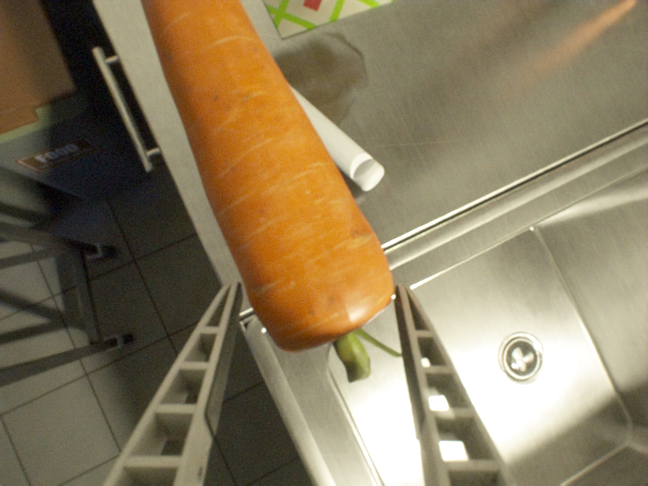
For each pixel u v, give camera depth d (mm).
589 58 462
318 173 153
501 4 454
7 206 991
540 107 445
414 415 132
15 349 1147
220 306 160
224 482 1181
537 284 746
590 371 741
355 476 372
